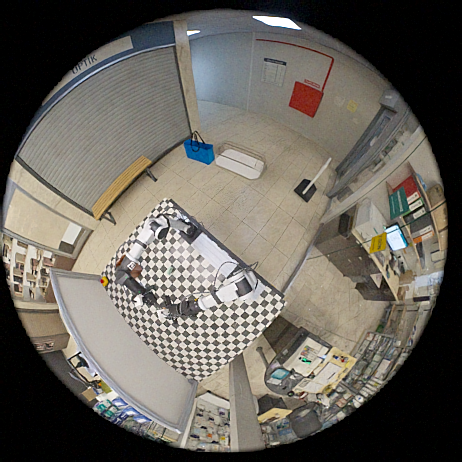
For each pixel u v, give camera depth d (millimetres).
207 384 1141
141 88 990
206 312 808
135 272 820
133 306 799
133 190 2224
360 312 1372
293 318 1509
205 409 709
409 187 310
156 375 465
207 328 768
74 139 738
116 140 1404
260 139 2635
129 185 2275
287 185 2194
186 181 2231
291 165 2367
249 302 827
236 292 425
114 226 1988
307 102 1760
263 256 1814
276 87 1974
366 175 2488
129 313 776
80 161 1055
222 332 758
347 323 1349
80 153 976
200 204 2077
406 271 606
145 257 928
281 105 2411
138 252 464
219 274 892
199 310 446
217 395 1037
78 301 456
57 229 1134
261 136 2682
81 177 1228
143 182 2274
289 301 1598
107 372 229
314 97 1523
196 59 1852
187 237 928
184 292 852
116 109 988
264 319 782
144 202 2122
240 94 2764
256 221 1978
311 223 1961
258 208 2045
